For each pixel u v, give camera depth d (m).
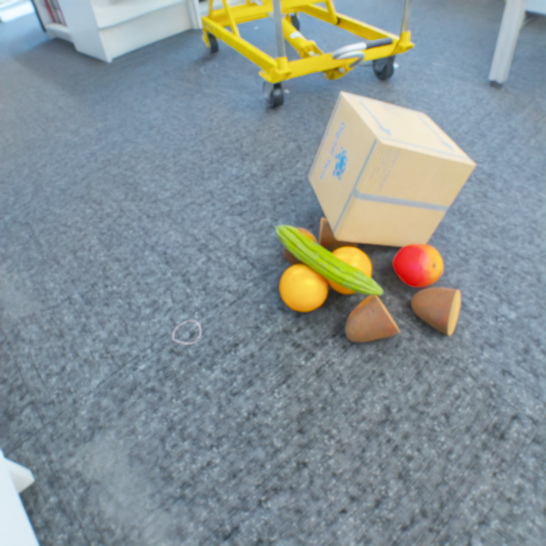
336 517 0.425
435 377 0.532
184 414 0.531
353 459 0.470
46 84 1.546
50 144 1.132
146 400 0.549
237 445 0.496
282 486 0.456
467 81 1.162
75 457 0.495
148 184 0.911
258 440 0.498
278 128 1.026
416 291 0.635
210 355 0.592
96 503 0.453
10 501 0.350
